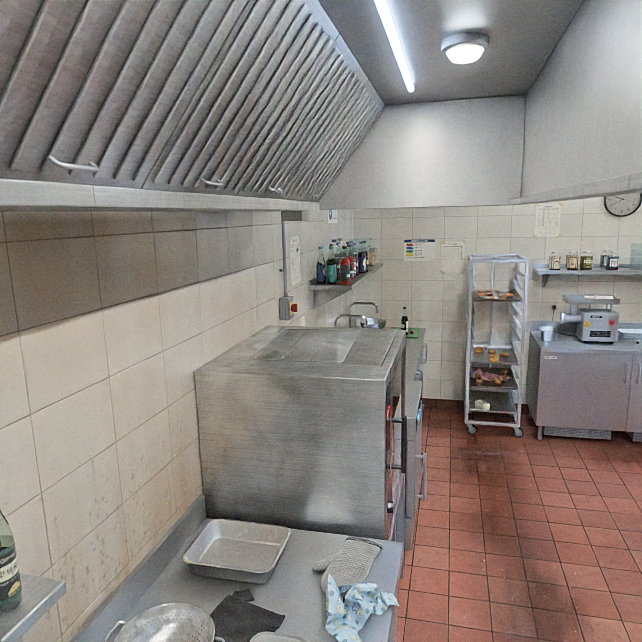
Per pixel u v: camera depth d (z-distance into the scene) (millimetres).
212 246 2193
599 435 4546
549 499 3696
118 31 788
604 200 4674
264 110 1407
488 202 2486
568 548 3157
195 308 2061
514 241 4954
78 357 1419
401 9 1342
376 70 1907
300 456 2013
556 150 1624
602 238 4772
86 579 1473
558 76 1623
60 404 1358
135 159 1065
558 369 4449
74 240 1392
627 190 796
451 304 5208
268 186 1857
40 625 1309
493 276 5003
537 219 4867
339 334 2605
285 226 3141
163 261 1824
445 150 2486
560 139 1567
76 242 1400
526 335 5097
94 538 1503
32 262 1255
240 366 2088
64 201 926
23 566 1252
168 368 1874
